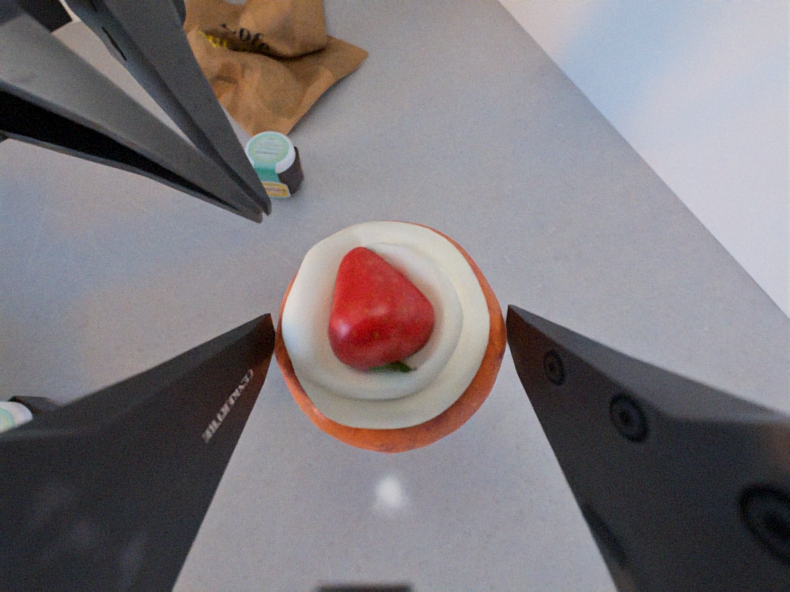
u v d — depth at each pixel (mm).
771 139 332
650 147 435
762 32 308
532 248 395
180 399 67
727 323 374
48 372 324
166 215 387
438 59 497
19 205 383
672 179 428
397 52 498
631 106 435
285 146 361
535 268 386
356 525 293
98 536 52
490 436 322
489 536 294
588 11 433
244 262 372
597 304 375
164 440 63
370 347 72
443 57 499
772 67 311
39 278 355
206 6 487
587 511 69
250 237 383
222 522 289
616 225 412
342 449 313
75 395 318
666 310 376
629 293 381
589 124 467
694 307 379
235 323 348
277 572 279
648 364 62
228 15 502
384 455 313
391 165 427
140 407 58
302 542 287
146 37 75
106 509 53
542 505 305
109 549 54
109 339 337
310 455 310
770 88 318
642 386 55
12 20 65
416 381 77
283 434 315
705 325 372
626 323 368
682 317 374
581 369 66
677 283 388
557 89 487
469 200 414
